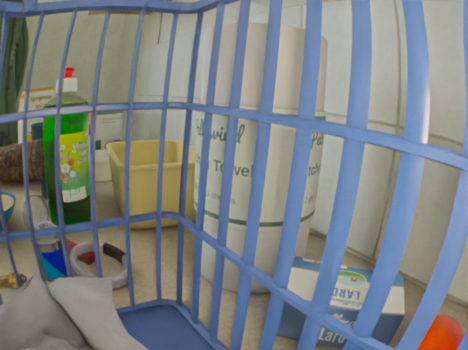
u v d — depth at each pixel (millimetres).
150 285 266
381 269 102
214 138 242
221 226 182
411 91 92
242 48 167
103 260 295
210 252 272
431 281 84
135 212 362
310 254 344
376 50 291
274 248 256
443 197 245
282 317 206
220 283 186
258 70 219
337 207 120
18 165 469
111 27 1138
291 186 140
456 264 76
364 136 108
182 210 222
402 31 254
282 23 405
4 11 125
